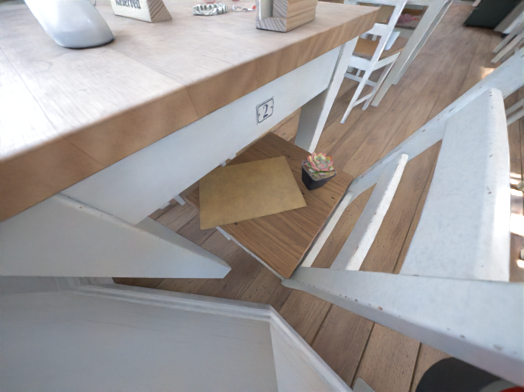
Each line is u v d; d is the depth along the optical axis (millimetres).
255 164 466
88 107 97
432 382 109
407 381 529
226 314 473
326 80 337
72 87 113
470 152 144
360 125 1340
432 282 85
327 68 309
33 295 429
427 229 124
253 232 354
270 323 453
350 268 183
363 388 334
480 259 81
